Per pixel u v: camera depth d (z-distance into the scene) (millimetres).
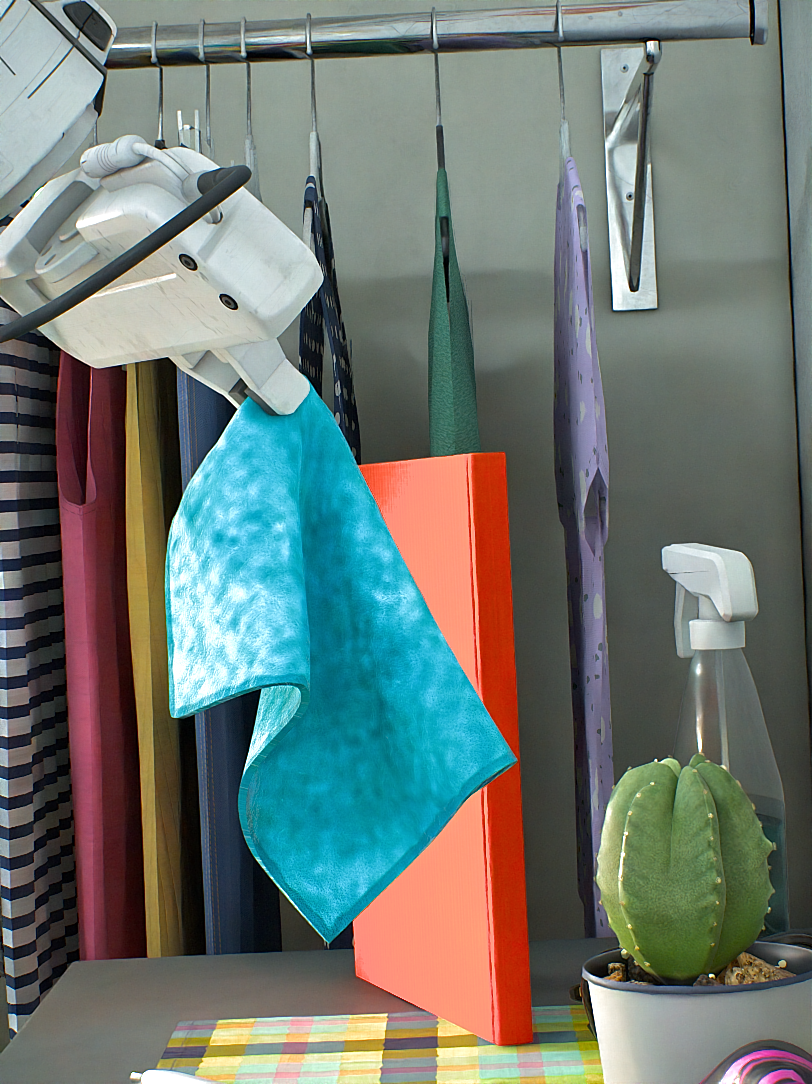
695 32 1953
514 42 1957
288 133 2279
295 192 2280
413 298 2281
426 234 2279
